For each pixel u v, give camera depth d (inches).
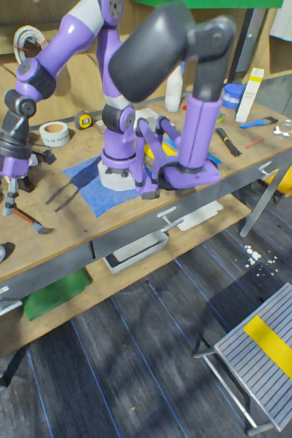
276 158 40.05
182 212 33.48
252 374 34.89
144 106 45.22
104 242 27.26
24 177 26.13
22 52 28.00
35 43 29.17
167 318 51.24
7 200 17.73
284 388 33.84
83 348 46.49
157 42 6.49
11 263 21.28
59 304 42.32
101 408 40.33
